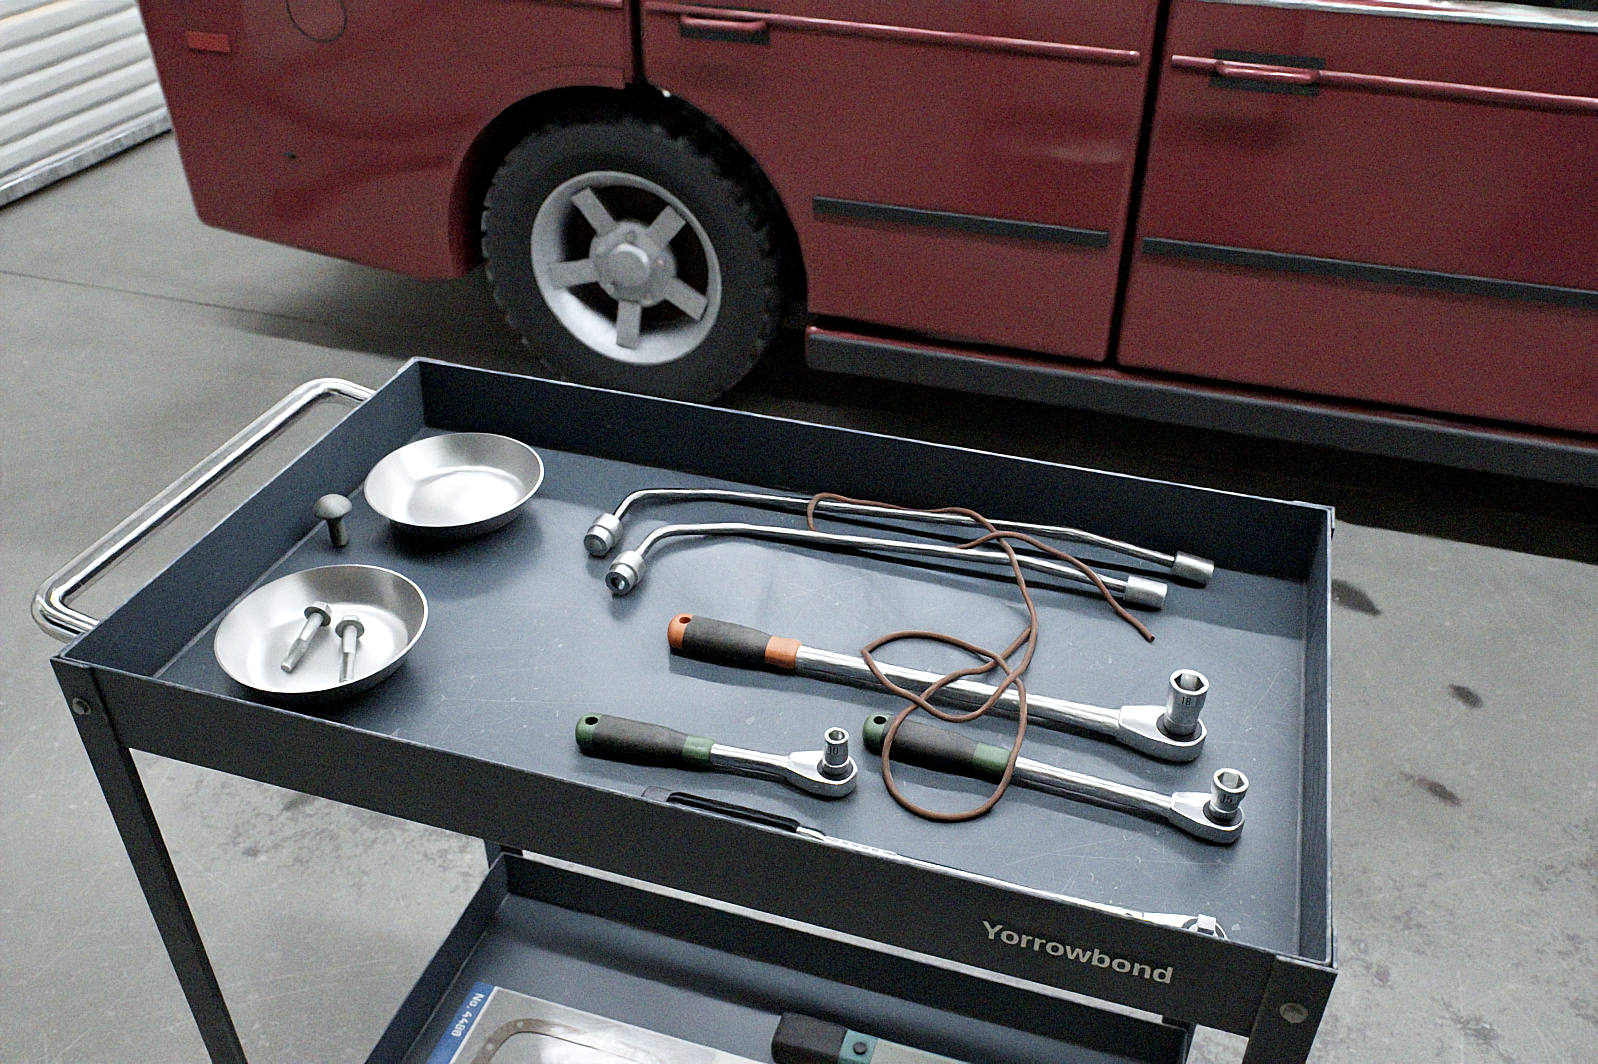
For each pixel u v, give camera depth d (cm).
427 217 282.0
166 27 276.0
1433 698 221.3
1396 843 195.5
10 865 190.4
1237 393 250.4
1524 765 208.8
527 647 103.7
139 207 393.0
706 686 100.1
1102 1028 149.4
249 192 292.5
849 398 302.5
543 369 312.8
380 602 105.4
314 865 190.7
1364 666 227.8
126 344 321.7
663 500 120.6
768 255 267.6
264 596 103.3
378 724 96.5
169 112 287.8
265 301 341.7
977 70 231.4
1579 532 261.0
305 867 190.4
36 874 189.1
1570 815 200.2
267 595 103.5
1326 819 80.2
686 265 283.1
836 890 80.1
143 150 432.8
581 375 294.7
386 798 88.7
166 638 101.1
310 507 115.4
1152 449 285.3
